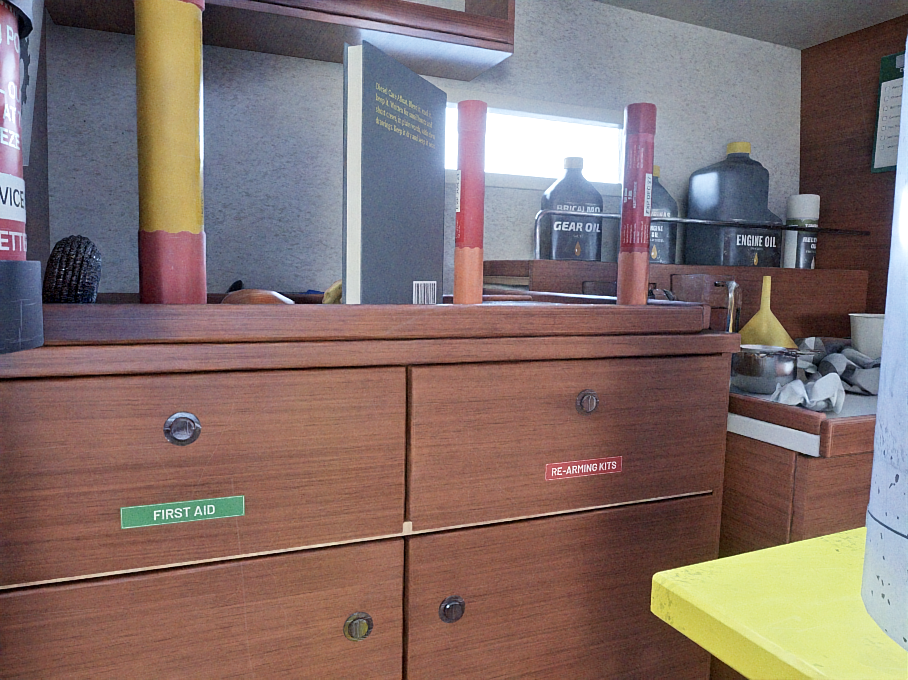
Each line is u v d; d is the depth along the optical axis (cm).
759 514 67.1
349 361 50.7
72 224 101.9
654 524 65.5
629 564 64.8
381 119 56.6
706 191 132.9
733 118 151.7
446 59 113.2
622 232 70.5
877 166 139.9
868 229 144.2
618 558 64.2
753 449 67.7
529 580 60.5
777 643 14.5
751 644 14.9
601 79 138.0
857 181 146.3
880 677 13.3
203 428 48.2
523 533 59.7
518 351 56.3
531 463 59.3
